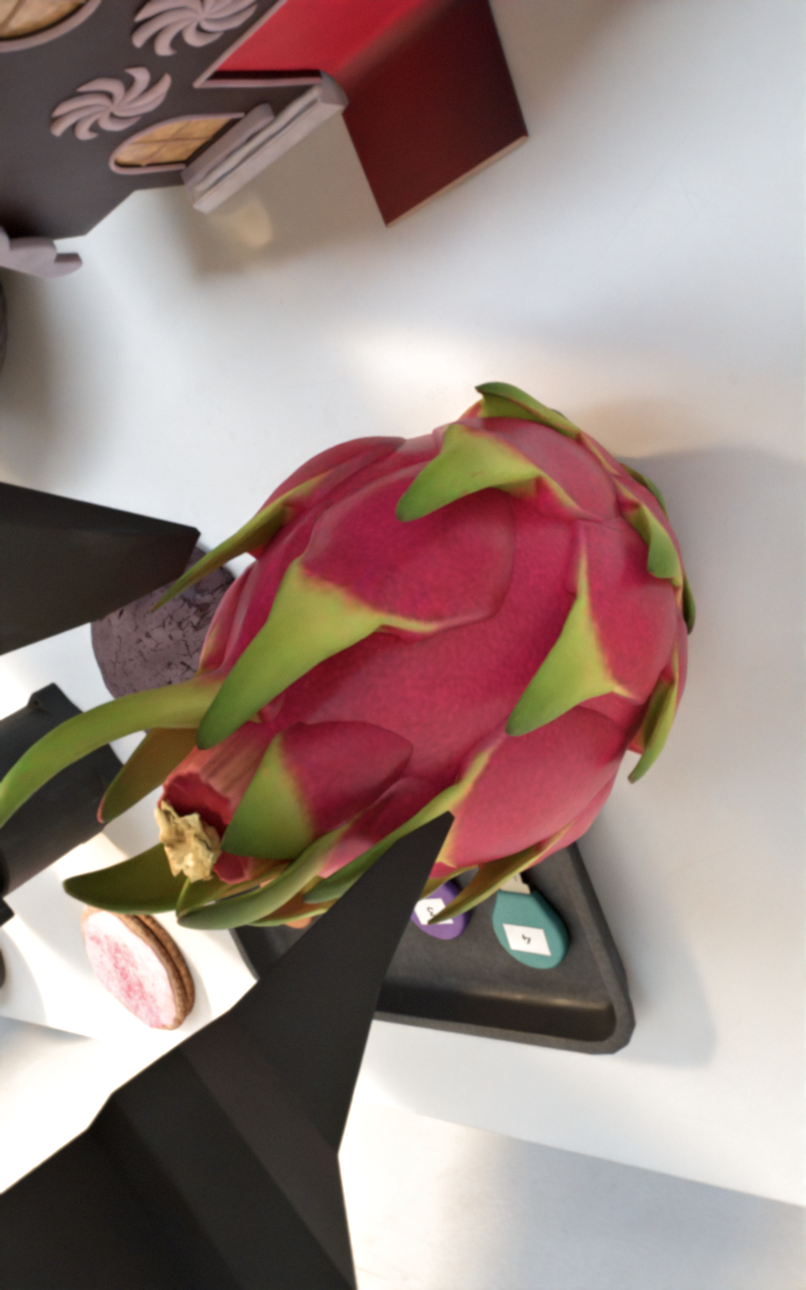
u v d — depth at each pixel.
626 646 0.162
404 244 0.233
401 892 0.125
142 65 0.176
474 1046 0.344
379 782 0.150
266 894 0.140
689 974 0.273
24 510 0.137
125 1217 0.070
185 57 0.180
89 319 0.308
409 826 0.149
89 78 0.172
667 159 0.192
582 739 0.163
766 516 0.209
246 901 0.137
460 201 0.221
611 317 0.211
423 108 0.215
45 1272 0.066
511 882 0.290
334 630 0.142
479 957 0.319
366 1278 0.348
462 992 0.328
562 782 0.161
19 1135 0.522
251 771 0.146
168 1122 0.070
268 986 0.100
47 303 0.317
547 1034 0.296
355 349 0.254
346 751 0.148
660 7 0.182
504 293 0.223
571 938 0.291
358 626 0.143
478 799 0.154
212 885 0.153
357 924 0.115
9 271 0.321
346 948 0.111
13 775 0.138
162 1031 0.488
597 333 0.214
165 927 0.442
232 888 0.158
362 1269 0.353
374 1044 0.381
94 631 0.334
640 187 0.197
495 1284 0.326
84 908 0.462
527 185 0.210
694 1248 0.310
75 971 0.521
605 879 0.277
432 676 0.153
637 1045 0.296
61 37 0.156
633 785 0.258
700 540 0.220
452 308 0.233
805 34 0.171
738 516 0.213
